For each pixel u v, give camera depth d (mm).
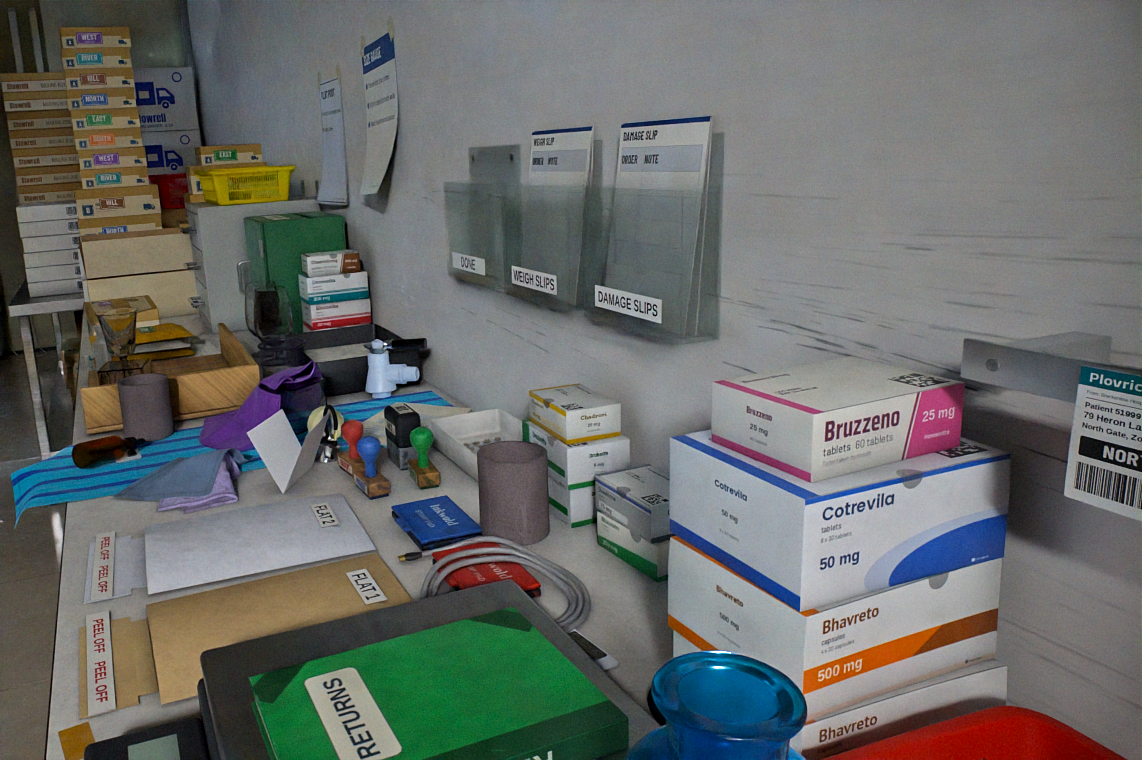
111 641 831
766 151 767
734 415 598
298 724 554
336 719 557
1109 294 526
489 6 1240
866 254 681
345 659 621
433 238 1570
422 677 595
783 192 755
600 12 981
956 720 546
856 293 695
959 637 588
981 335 599
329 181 2170
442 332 1589
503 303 1322
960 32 587
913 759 528
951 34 593
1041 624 592
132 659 798
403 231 1723
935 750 533
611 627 803
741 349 832
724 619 602
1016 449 587
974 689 591
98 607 900
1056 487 568
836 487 533
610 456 1000
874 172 664
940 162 611
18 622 2363
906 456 568
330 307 1941
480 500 995
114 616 880
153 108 4272
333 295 1931
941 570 570
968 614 587
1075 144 532
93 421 1467
